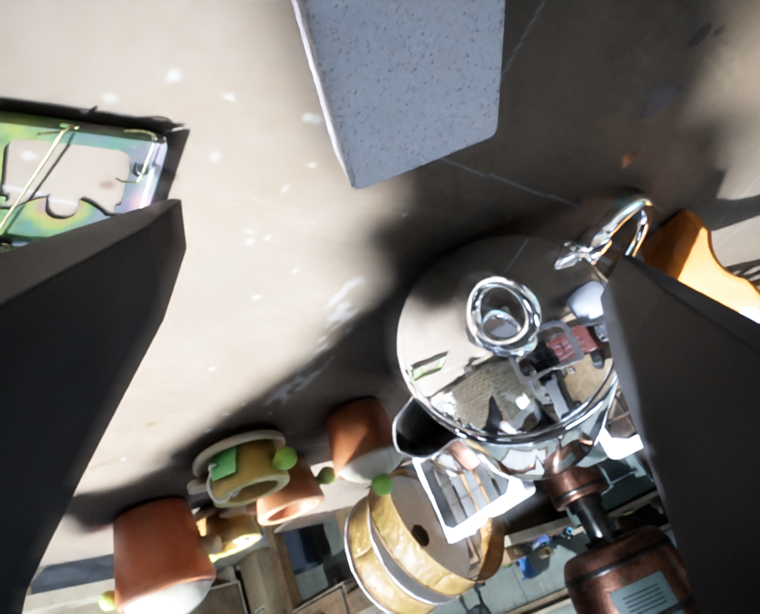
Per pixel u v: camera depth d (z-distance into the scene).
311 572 4.487
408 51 0.172
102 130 0.179
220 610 4.437
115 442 0.365
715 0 0.235
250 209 0.238
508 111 0.246
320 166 0.232
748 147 0.348
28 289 0.061
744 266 0.531
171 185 0.213
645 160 0.318
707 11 0.239
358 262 0.298
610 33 0.230
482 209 0.299
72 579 3.452
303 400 0.419
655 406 0.091
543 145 0.274
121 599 0.429
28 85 0.164
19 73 0.160
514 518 2.621
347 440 0.433
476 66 0.187
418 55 0.175
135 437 0.369
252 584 4.518
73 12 0.153
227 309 0.290
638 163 0.318
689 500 0.083
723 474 0.077
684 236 0.381
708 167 0.351
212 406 0.373
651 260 0.397
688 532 0.083
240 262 0.263
